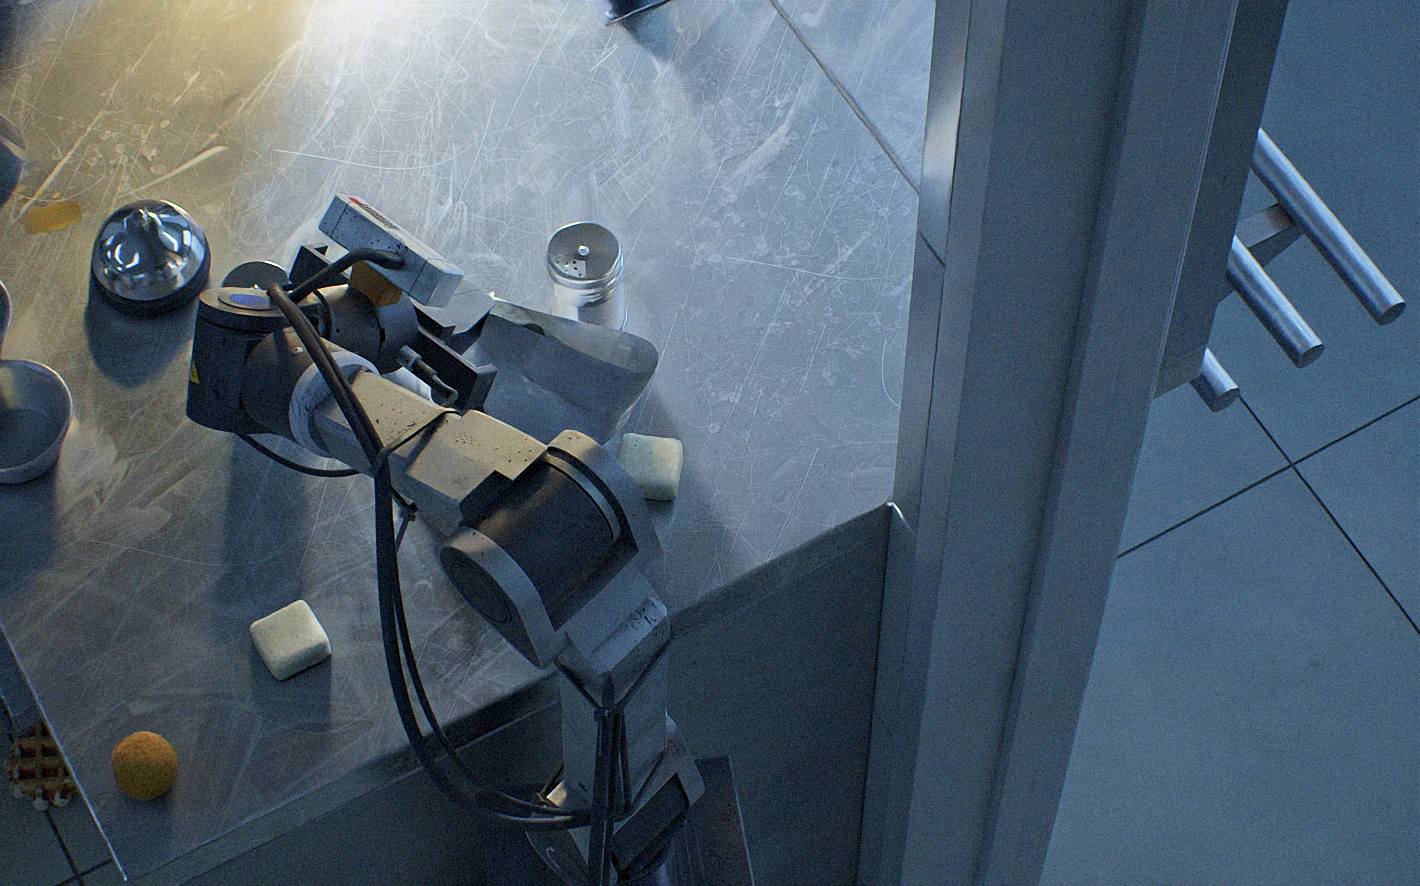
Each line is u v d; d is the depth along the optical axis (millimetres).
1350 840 2718
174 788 1773
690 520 1873
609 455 1453
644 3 2102
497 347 1812
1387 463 2943
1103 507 1901
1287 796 2744
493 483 1453
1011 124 1461
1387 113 3188
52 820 2744
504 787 1909
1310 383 2996
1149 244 1642
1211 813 2736
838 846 2318
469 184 2019
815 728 2102
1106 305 1646
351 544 1865
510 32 2092
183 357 1944
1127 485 1893
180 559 1860
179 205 2012
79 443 1908
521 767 1898
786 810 2199
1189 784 2753
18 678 1946
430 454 1475
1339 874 2700
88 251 1992
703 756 2037
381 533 1464
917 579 1894
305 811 1788
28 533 1871
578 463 1452
